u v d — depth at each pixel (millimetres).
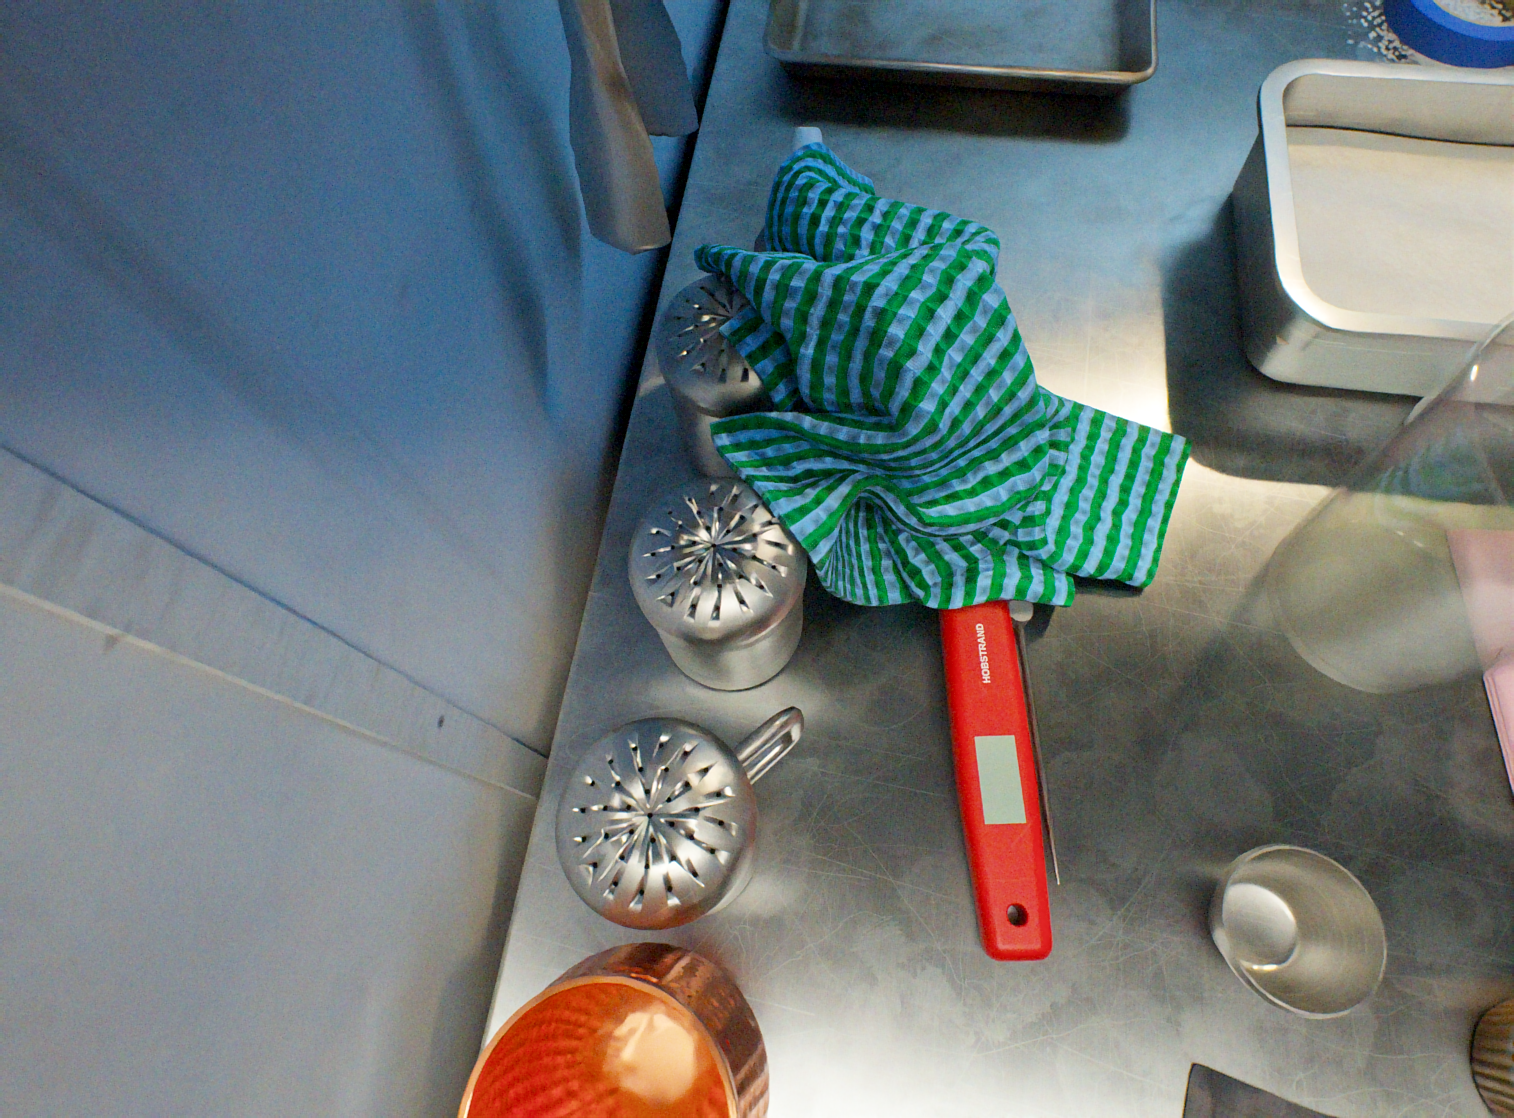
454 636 321
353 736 260
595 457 469
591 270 425
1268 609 398
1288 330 409
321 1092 266
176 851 192
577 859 283
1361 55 531
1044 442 344
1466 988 336
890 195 503
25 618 150
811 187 408
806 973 347
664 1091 332
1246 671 387
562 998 317
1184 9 553
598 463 475
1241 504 418
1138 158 506
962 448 339
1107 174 503
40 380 147
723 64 551
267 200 196
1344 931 325
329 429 230
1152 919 350
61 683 158
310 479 224
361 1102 292
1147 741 377
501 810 391
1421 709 377
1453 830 358
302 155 206
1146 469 424
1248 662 388
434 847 326
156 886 188
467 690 338
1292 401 439
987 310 315
